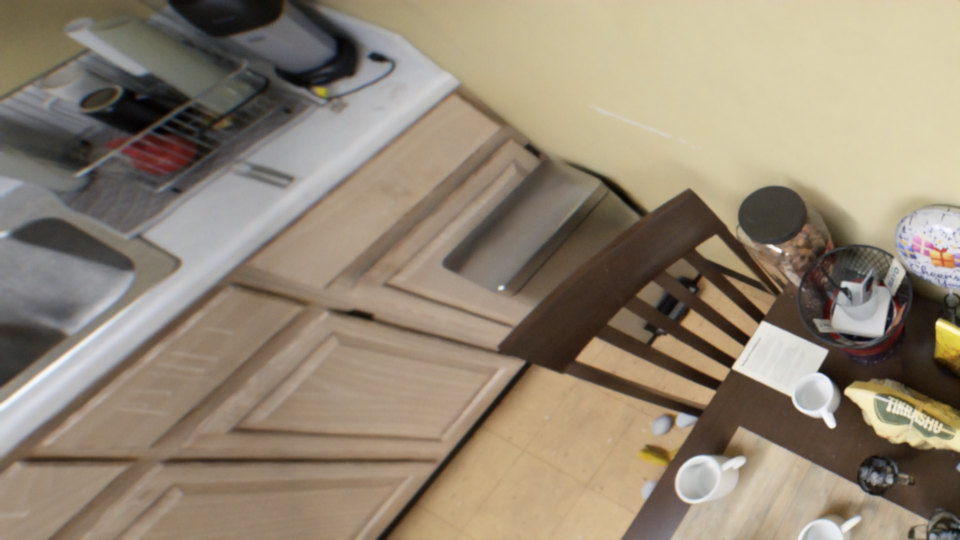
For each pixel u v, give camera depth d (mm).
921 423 666
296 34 987
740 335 1130
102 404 830
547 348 765
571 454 1582
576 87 854
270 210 924
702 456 792
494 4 706
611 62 712
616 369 1707
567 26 672
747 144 764
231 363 956
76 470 833
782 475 852
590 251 1327
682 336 992
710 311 1021
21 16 904
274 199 934
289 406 1067
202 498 995
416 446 1365
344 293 1091
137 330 830
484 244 1183
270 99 1039
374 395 1215
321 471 1173
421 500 1522
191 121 989
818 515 824
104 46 912
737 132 741
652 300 1650
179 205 926
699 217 872
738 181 928
